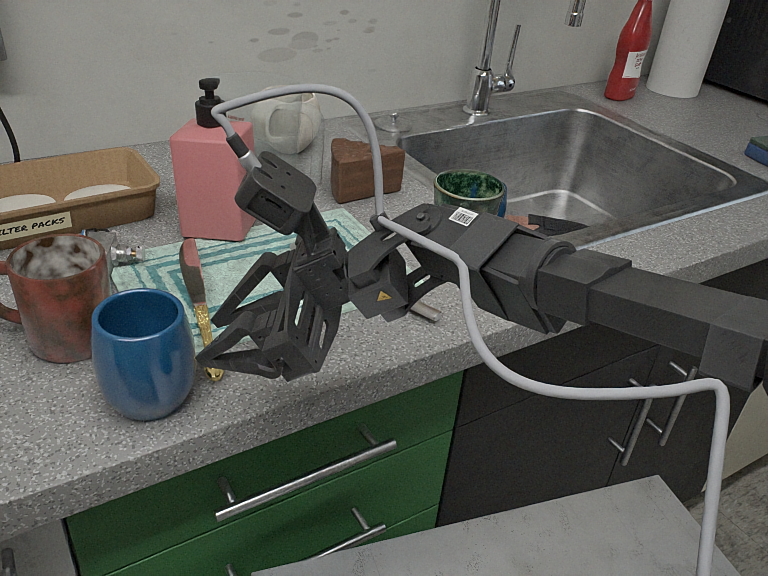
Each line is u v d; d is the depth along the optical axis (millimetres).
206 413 599
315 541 828
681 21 1403
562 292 392
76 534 618
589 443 1099
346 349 687
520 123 1299
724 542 1625
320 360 489
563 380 947
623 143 1301
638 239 927
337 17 1131
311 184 492
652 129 1284
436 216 477
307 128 1032
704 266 904
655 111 1384
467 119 1257
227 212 808
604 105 1392
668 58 1447
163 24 995
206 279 762
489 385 853
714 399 1291
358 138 1147
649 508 757
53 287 589
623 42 1361
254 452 687
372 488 834
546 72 1443
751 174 1137
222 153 772
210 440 589
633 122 1307
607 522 737
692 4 1378
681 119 1355
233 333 497
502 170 1331
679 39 1418
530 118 1307
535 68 1421
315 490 775
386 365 671
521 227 439
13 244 788
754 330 321
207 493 682
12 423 574
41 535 597
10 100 942
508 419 922
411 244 476
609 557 701
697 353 341
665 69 1459
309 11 1100
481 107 1268
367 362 673
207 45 1043
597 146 1354
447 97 1339
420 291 510
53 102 972
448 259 439
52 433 568
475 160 1281
